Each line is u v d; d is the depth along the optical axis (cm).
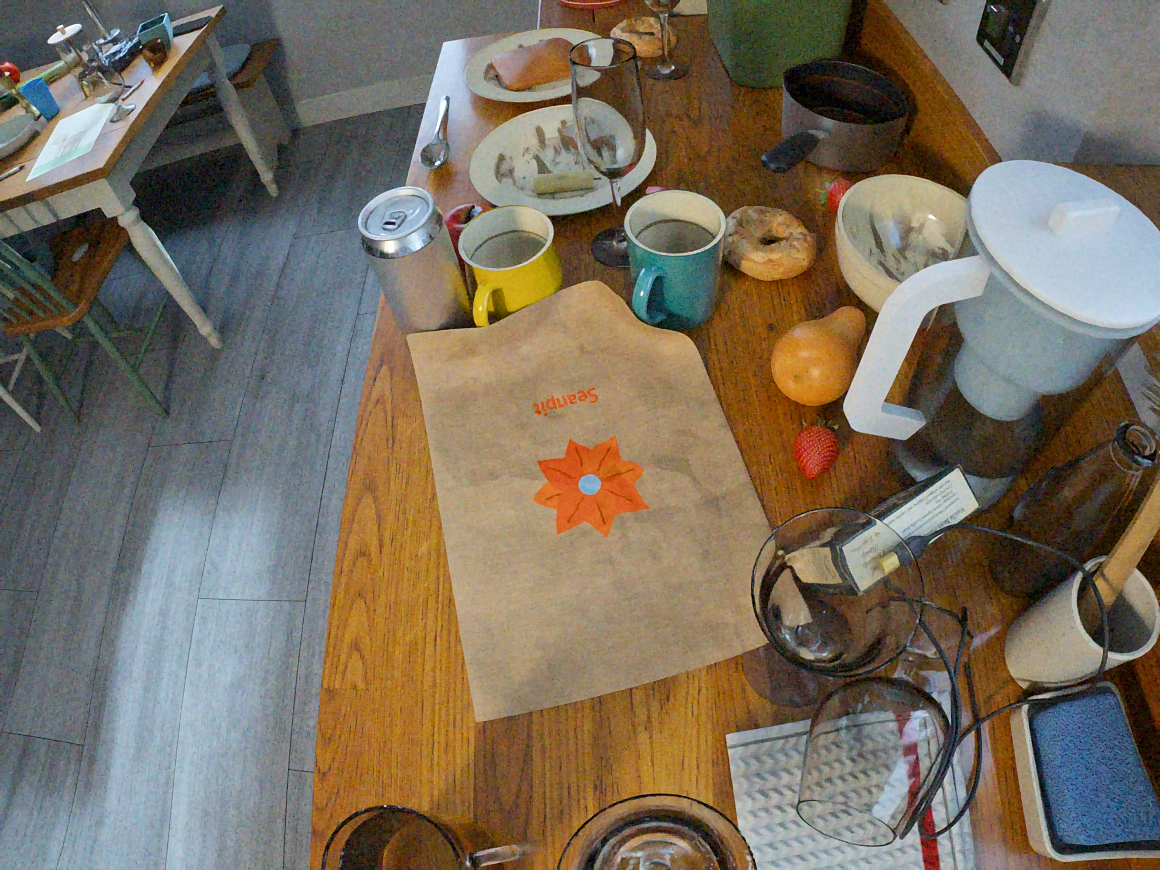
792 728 42.1
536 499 54.2
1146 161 43.5
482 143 76.5
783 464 53.4
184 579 156.1
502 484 55.2
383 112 251.3
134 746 134.1
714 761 42.7
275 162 241.1
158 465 175.4
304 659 142.8
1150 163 43.6
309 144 247.2
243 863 119.1
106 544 164.0
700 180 71.7
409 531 54.2
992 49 51.1
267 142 233.8
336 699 47.7
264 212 227.6
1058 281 28.9
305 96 244.4
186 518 165.2
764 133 75.3
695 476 53.7
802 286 62.5
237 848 120.9
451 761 44.6
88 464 179.3
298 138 251.3
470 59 88.3
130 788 128.6
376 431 59.6
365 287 199.1
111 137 135.0
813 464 49.8
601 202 68.5
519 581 50.8
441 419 59.2
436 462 57.0
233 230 225.2
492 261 64.3
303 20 215.2
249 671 142.3
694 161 73.5
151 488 171.6
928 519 40.3
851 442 53.6
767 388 57.1
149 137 152.4
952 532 48.5
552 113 78.3
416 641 49.5
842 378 51.0
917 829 37.1
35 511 173.1
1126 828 31.8
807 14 70.0
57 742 135.3
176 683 141.9
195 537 162.0
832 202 65.3
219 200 237.4
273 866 118.7
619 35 86.5
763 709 44.0
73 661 146.6
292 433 174.8
